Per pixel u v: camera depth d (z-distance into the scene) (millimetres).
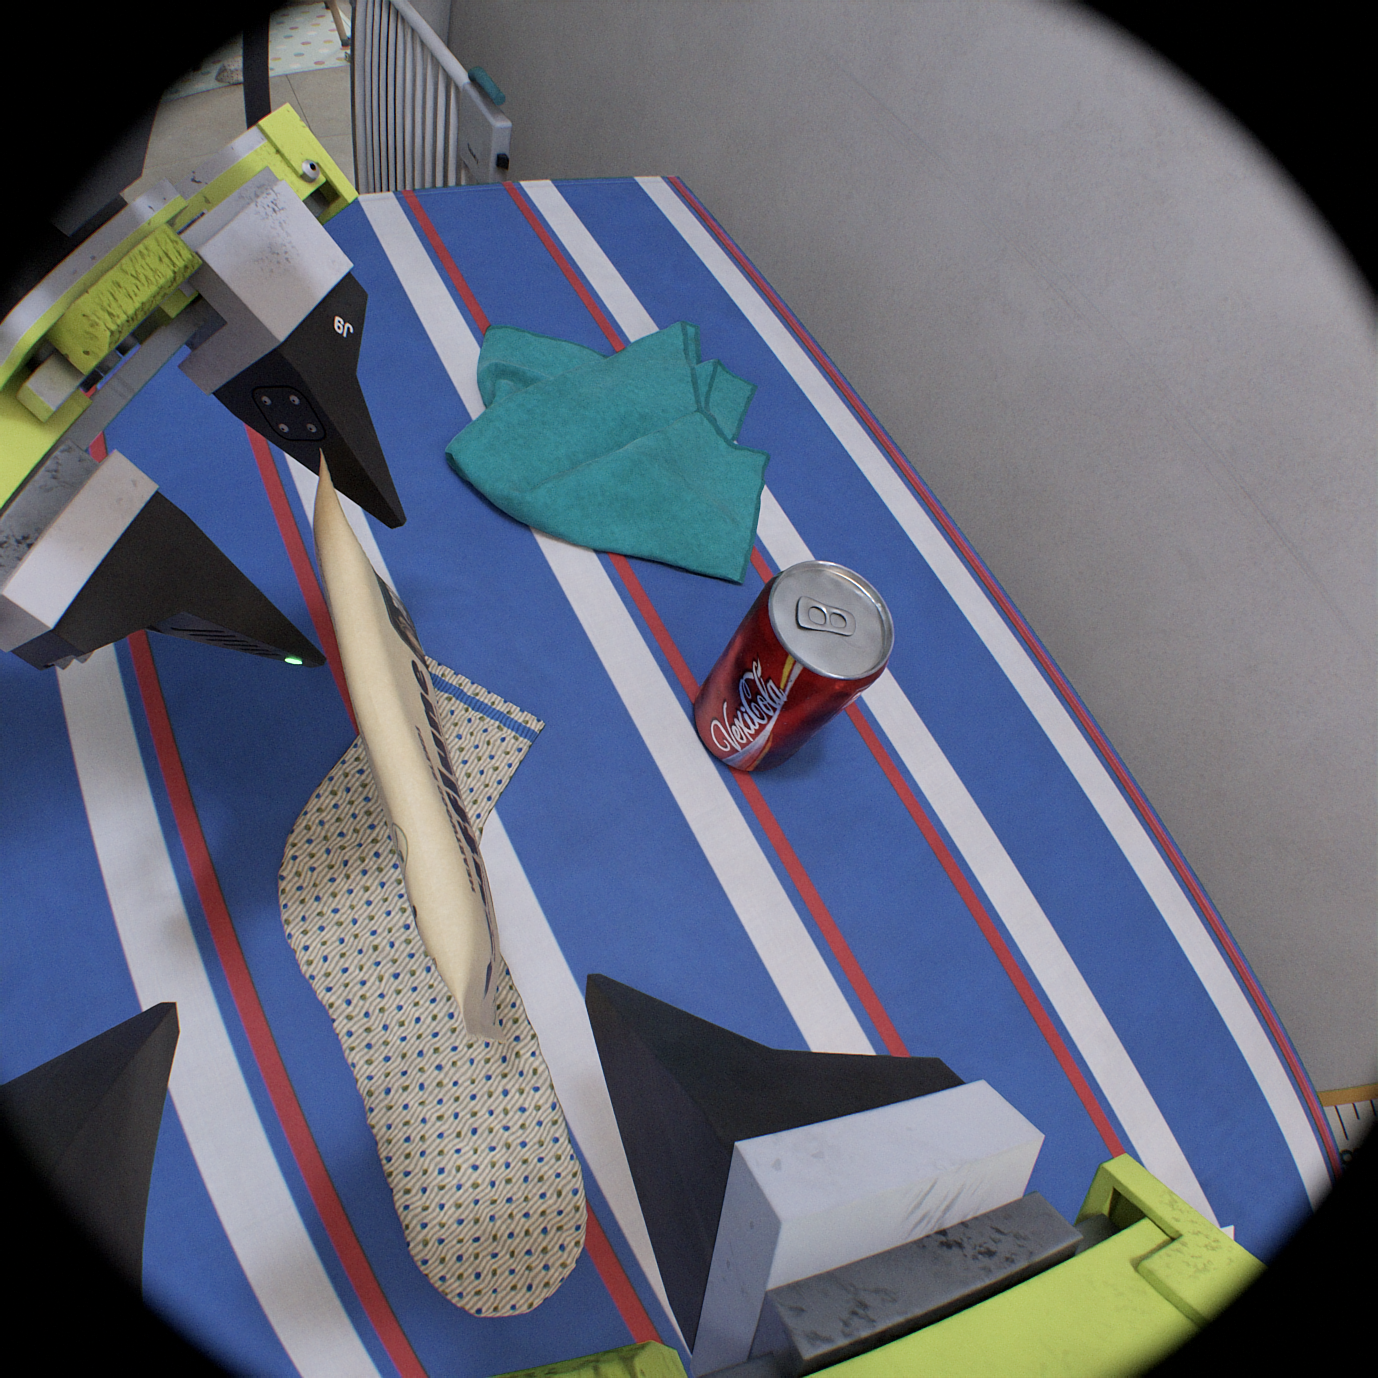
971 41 474
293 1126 270
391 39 998
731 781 393
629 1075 107
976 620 500
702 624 433
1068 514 574
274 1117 269
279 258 158
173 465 380
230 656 345
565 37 916
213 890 299
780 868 379
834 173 642
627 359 495
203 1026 275
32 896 273
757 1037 338
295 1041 284
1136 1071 384
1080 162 453
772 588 307
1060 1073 372
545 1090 300
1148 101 391
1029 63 446
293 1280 245
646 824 369
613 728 387
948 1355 60
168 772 313
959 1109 82
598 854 355
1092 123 432
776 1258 65
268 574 369
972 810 430
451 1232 267
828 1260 68
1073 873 431
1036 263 515
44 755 299
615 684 399
